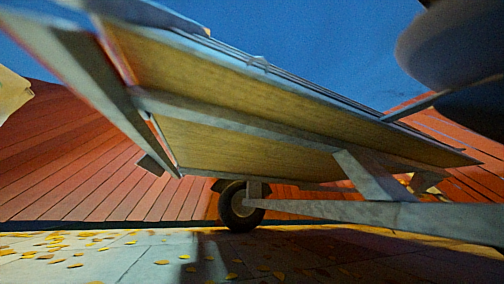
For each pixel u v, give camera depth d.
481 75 0.136
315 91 0.277
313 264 0.414
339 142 0.340
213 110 0.230
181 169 0.761
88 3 0.096
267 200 0.598
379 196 0.220
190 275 0.325
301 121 0.288
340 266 0.409
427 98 0.232
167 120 0.308
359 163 0.270
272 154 0.499
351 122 0.283
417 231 0.185
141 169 1.011
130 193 0.863
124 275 0.314
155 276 0.314
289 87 0.199
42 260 0.362
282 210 0.474
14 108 0.680
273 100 0.232
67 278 0.292
